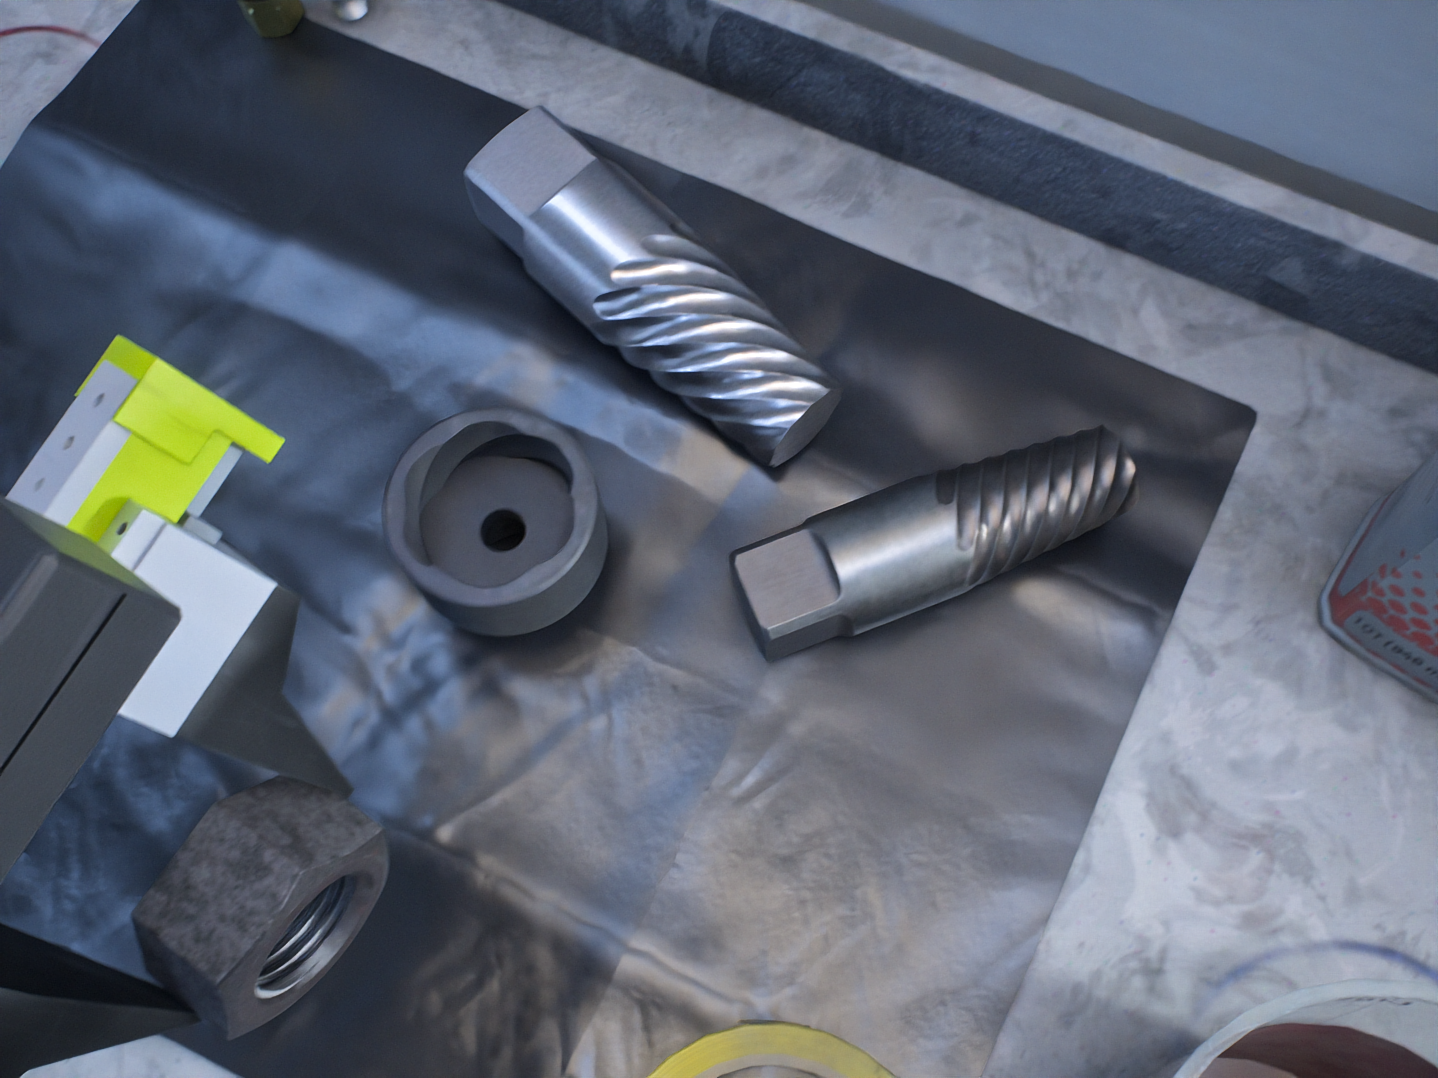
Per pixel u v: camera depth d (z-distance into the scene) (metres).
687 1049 0.427
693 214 0.537
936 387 0.512
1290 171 0.495
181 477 0.299
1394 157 0.468
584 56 0.563
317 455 0.510
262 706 0.321
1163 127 0.505
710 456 0.505
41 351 0.527
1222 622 0.484
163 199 0.543
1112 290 0.524
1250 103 0.476
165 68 0.565
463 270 0.532
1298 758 0.468
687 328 0.476
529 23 0.568
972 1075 0.439
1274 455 0.502
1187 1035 0.443
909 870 0.459
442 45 0.566
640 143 0.549
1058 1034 0.444
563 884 0.460
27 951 0.325
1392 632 0.453
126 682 0.221
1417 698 0.473
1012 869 0.458
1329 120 0.467
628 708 0.479
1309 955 0.449
